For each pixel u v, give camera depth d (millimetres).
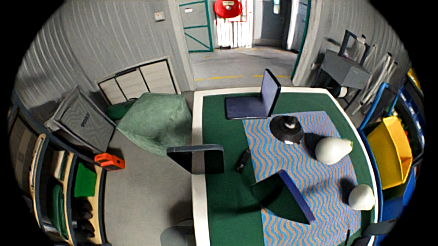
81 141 711
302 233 154
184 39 1034
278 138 306
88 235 332
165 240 435
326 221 155
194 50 2587
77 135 684
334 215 157
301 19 1745
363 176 192
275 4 5586
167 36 941
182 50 1113
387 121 216
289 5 1502
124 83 1314
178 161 175
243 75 1800
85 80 1028
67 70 652
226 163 282
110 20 557
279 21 2112
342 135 292
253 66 1990
